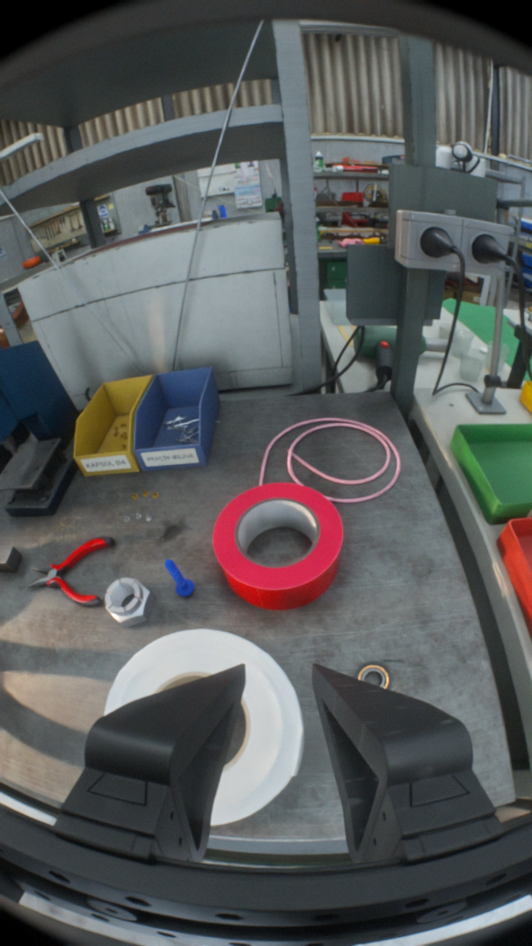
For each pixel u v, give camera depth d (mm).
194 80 420
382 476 432
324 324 943
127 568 367
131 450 458
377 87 2656
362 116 3069
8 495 478
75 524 421
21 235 4007
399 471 431
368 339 709
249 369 622
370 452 466
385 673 261
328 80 2641
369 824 51
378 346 697
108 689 270
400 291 451
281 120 294
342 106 2958
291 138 312
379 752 54
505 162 3152
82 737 234
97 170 370
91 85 315
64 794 191
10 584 356
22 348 388
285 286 506
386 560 348
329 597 326
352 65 2412
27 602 338
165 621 320
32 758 212
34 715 244
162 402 562
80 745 228
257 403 575
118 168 405
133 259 459
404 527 374
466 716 226
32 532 416
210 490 442
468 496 395
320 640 296
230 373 628
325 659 283
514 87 2109
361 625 302
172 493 445
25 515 435
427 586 320
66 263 467
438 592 314
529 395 500
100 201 3854
